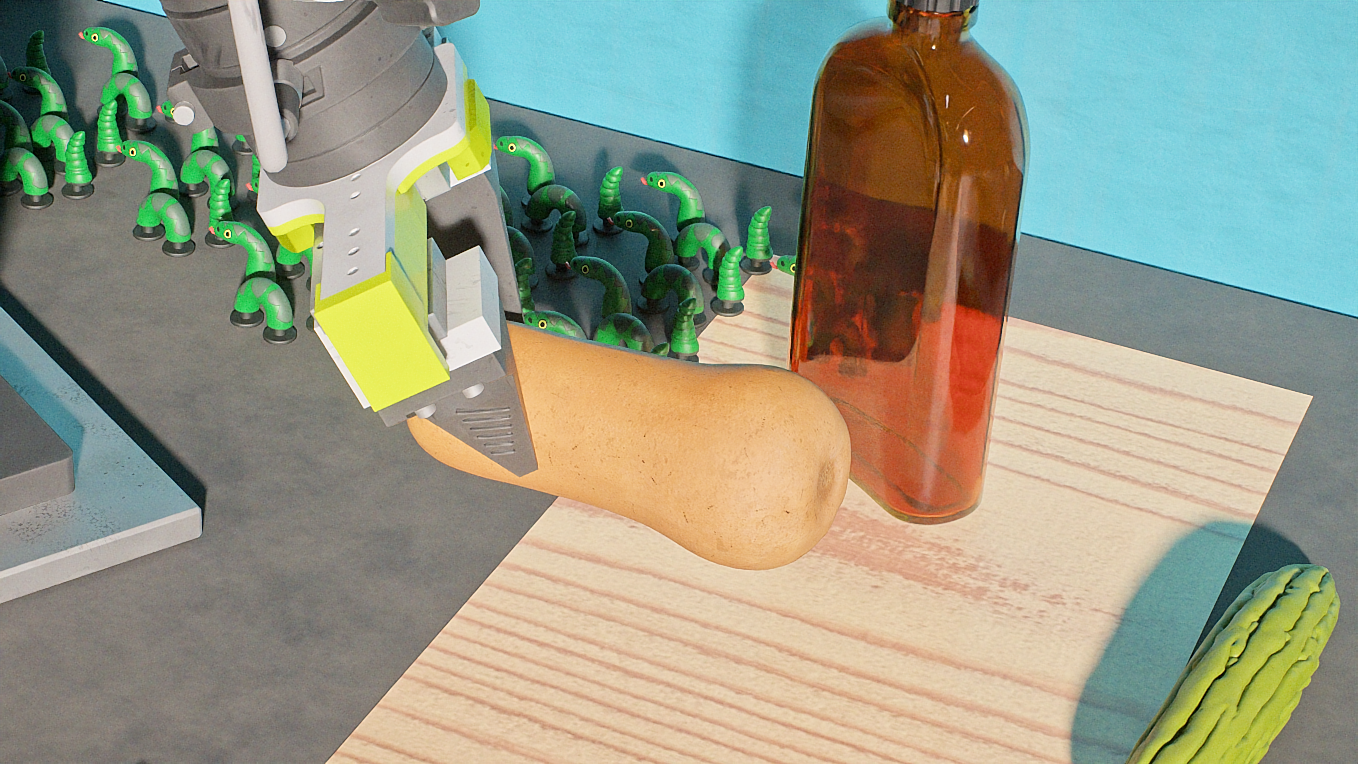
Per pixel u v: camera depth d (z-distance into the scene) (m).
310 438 1.074
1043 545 1.042
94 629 0.965
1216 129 1.201
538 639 0.975
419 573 1.004
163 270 1.175
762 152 1.298
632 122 1.319
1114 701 0.965
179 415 1.082
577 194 1.254
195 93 0.748
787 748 0.933
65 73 1.326
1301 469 1.098
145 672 0.947
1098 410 1.125
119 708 0.930
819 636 0.986
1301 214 1.204
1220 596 1.022
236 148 1.268
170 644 0.961
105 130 1.242
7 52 1.341
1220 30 1.179
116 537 0.990
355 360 0.703
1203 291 1.214
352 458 1.064
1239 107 1.192
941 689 0.965
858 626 0.993
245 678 0.947
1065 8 1.203
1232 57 1.183
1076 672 0.978
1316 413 1.134
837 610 1.000
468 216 0.825
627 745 0.929
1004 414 1.118
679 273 1.154
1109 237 1.246
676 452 0.776
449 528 1.029
